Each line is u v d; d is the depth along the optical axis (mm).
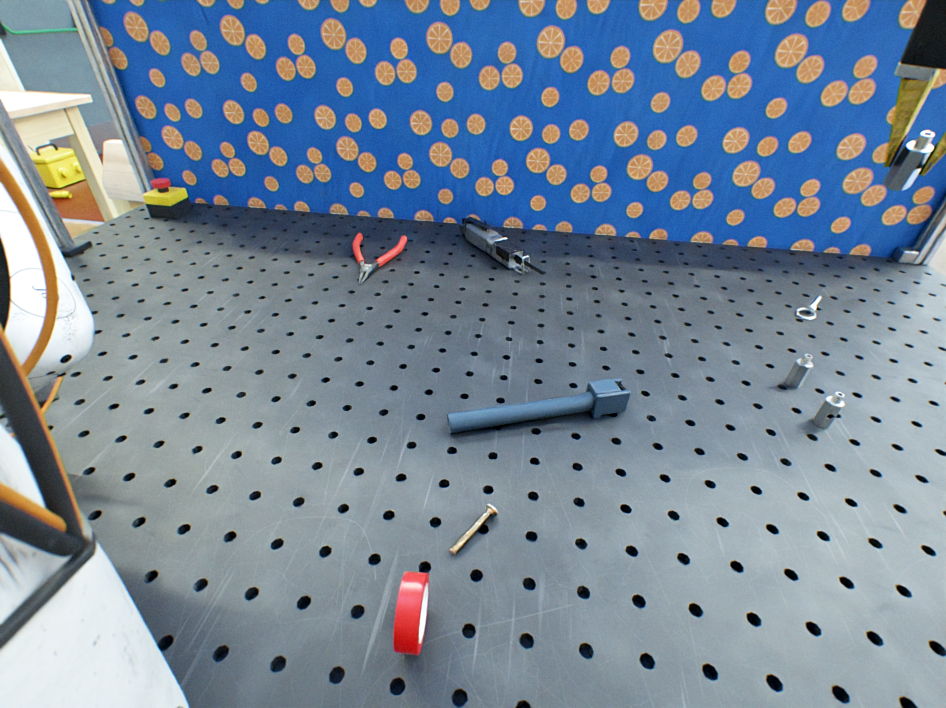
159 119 1119
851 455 583
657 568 460
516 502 517
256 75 1030
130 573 444
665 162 1011
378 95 1017
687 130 969
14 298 339
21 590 122
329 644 399
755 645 406
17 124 2078
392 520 496
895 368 727
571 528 493
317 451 569
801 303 882
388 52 966
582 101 967
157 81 1068
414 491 525
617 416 629
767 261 1026
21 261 351
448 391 661
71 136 2344
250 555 461
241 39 992
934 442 603
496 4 893
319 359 713
